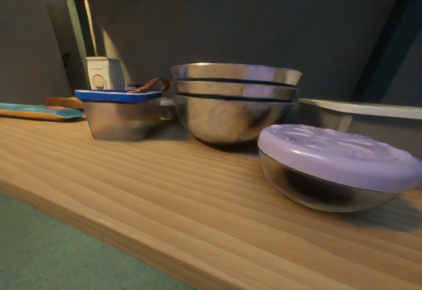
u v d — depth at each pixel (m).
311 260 0.096
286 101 0.210
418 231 0.123
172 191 0.152
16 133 0.281
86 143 0.256
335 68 0.477
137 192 0.147
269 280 0.084
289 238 0.110
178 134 0.337
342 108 0.173
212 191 0.155
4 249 0.281
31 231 0.317
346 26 0.435
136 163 0.201
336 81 0.488
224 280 0.085
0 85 0.544
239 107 0.186
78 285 0.238
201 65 0.180
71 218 0.130
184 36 0.594
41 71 0.642
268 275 0.087
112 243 0.119
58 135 0.284
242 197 0.149
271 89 0.180
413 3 0.330
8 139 0.252
